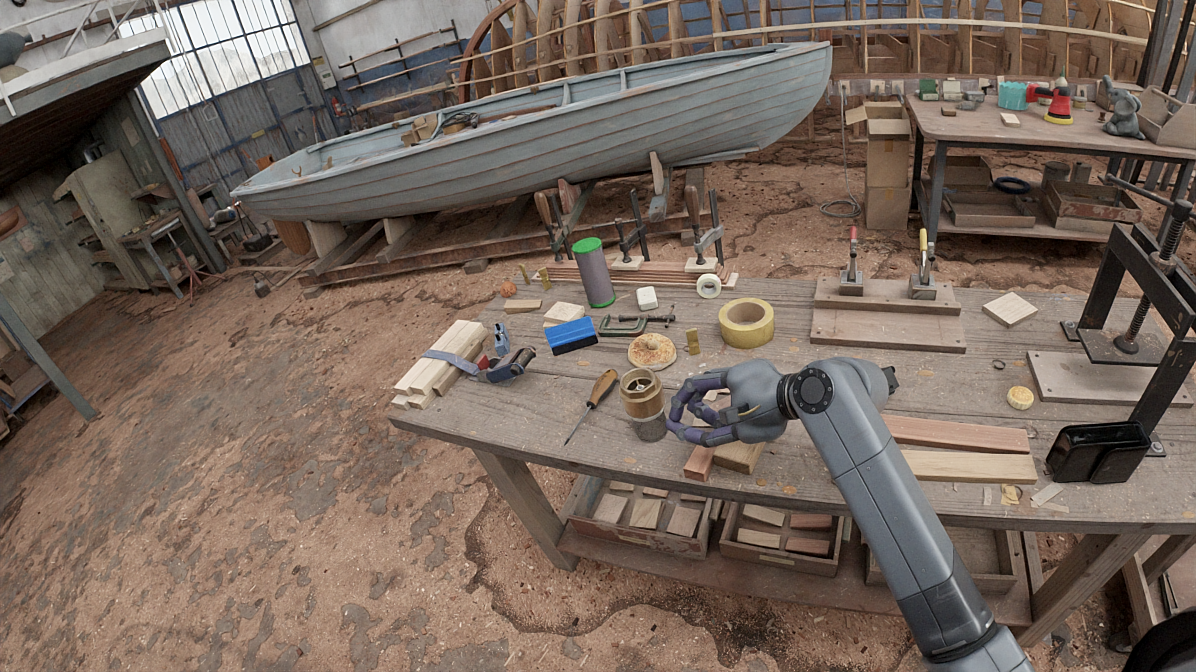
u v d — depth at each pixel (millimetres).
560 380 947
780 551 1122
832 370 482
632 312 1106
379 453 1905
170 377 2688
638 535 1208
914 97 2620
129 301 4402
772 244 2916
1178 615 111
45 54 3873
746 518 1279
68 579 1300
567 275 1245
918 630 380
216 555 1478
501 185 2913
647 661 1161
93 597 1248
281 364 2602
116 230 3750
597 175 3154
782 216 3211
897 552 408
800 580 1126
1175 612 803
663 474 735
